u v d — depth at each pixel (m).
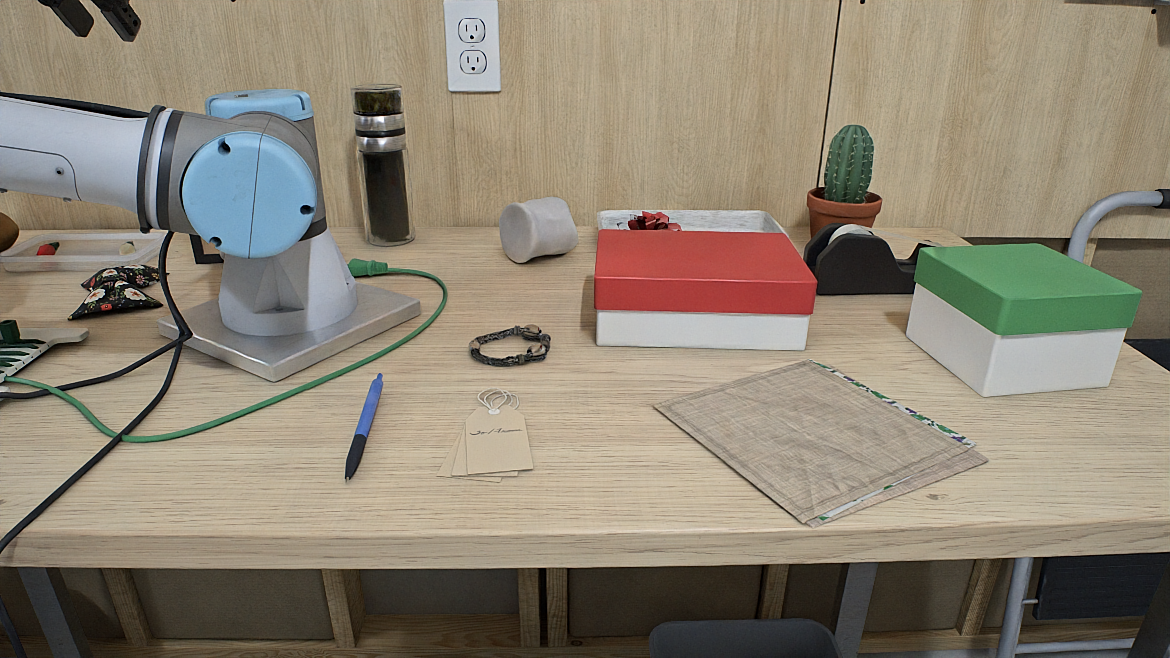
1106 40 0.985
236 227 0.528
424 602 1.491
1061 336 0.602
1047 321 0.590
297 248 0.674
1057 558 1.207
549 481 0.508
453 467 0.519
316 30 0.959
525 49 0.976
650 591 1.395
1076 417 0.586
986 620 1.447
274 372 0.628
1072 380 0.622
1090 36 0.982
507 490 0.499
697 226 1.034
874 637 1.449
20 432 0.556
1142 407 0.600
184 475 0.510
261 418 0.580
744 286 0.668
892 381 0.641
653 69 0.990
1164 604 0.574
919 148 1.041
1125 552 0.481
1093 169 1.058
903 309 0.789
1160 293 1.166
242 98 0.625
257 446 0.544
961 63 0.994
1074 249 1.076
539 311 0.778
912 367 0.666
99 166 0.505
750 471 0.514
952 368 0.654
